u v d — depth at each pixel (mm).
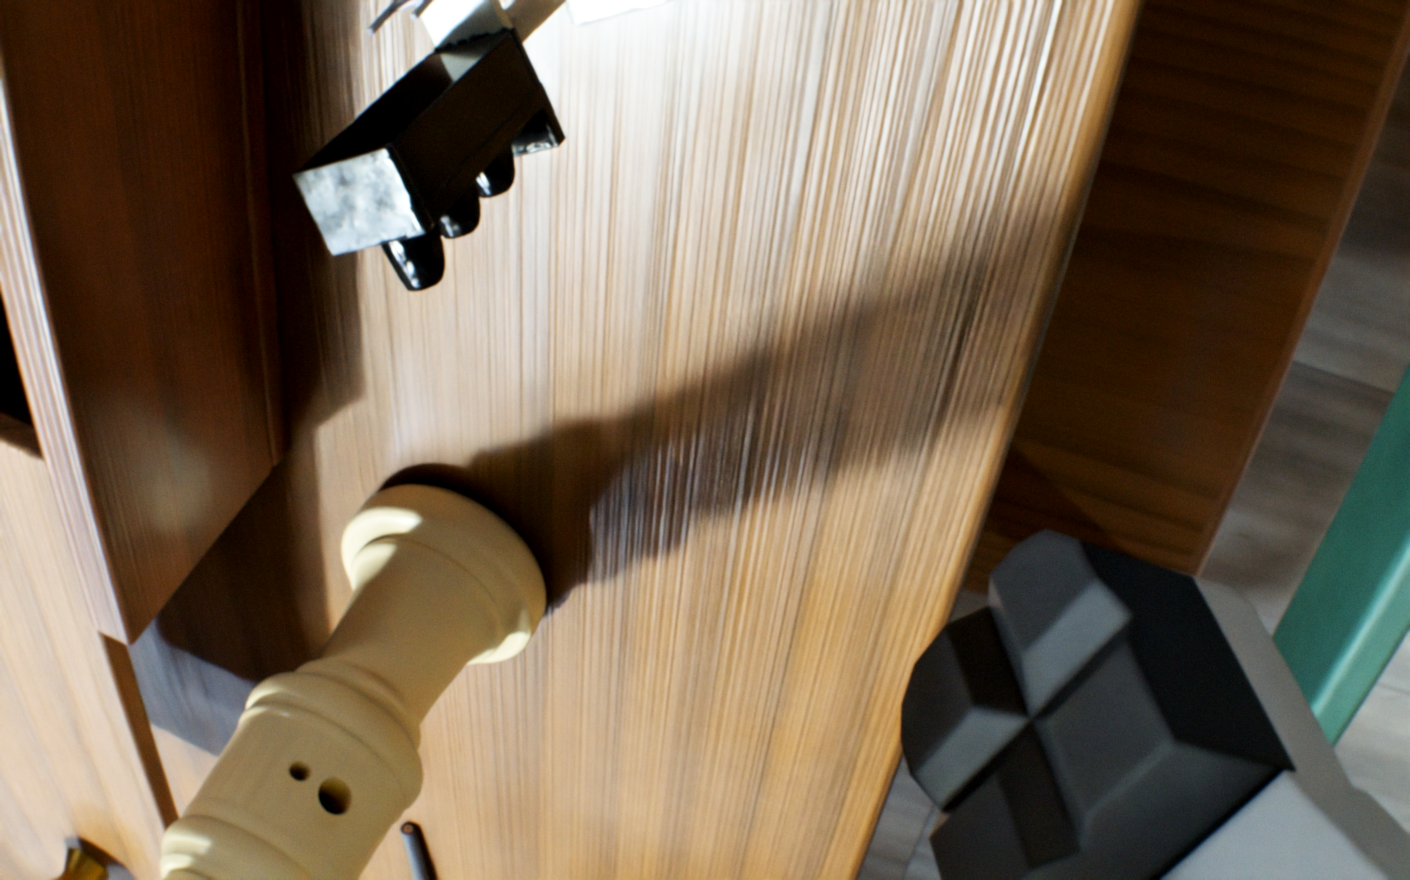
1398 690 1125
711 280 149
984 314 139
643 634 194
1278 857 64
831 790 203
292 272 171
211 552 221
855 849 212
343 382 181
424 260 96
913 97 126
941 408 149
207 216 150
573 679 207
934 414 150
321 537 207
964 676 77
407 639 175
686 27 129
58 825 231
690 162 140
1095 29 115
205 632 240
